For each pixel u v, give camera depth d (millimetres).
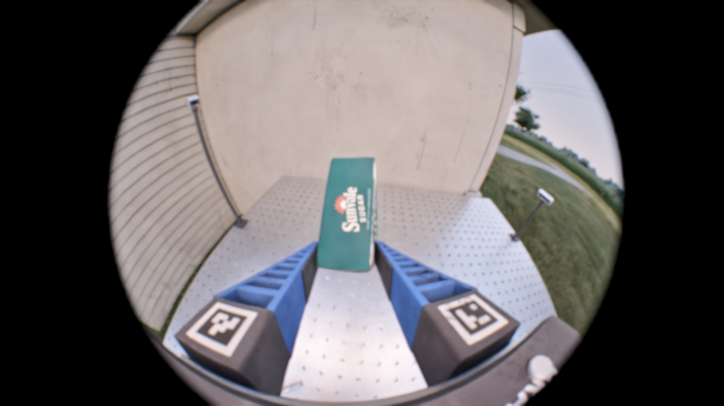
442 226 723
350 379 232
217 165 1232
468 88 631
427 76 647
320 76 716
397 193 941
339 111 843
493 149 821
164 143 554
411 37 524
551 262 1160
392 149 951
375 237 133
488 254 573
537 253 1334
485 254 574
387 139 915
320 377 227
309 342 304
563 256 1199
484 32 389
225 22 369
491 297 406
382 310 404
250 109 860
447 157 917
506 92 578
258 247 541
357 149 985
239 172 1254
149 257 424
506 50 407
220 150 1114
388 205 837
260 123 928
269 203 777
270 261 500
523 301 356
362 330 351
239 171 1246
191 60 469
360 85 734
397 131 874
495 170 3941
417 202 878
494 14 279
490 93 608
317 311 384
